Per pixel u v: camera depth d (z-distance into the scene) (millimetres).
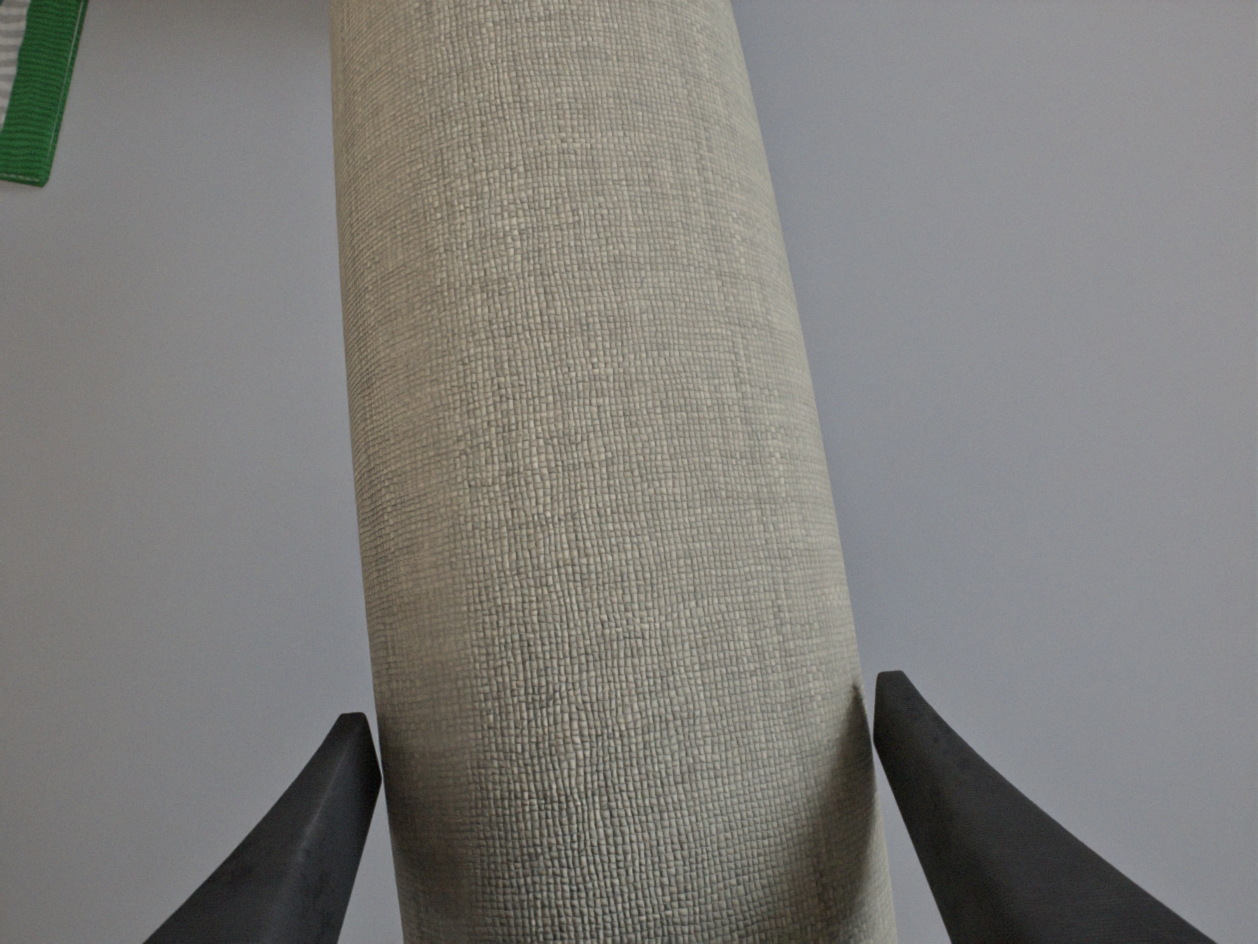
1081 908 81
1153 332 250
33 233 287
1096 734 248
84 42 287
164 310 281
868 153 260
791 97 262
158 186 283
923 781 102
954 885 94
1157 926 79
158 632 278
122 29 286
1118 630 248
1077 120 254
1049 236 253
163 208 283
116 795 278
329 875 101
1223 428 247
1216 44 250
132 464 281
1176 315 249
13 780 282
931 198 257
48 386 285
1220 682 245
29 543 284
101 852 278
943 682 253
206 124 282
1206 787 244
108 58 286
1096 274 252
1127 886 83
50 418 284
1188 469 247
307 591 273
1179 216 250
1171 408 248
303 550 274
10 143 283
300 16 280
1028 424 252
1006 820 92
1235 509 246
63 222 286
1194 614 246
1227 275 248
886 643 255
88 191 285
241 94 281
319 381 275
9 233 288
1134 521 249
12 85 284
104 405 283
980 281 255
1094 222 252
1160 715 246
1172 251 250
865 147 260
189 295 281
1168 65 251
